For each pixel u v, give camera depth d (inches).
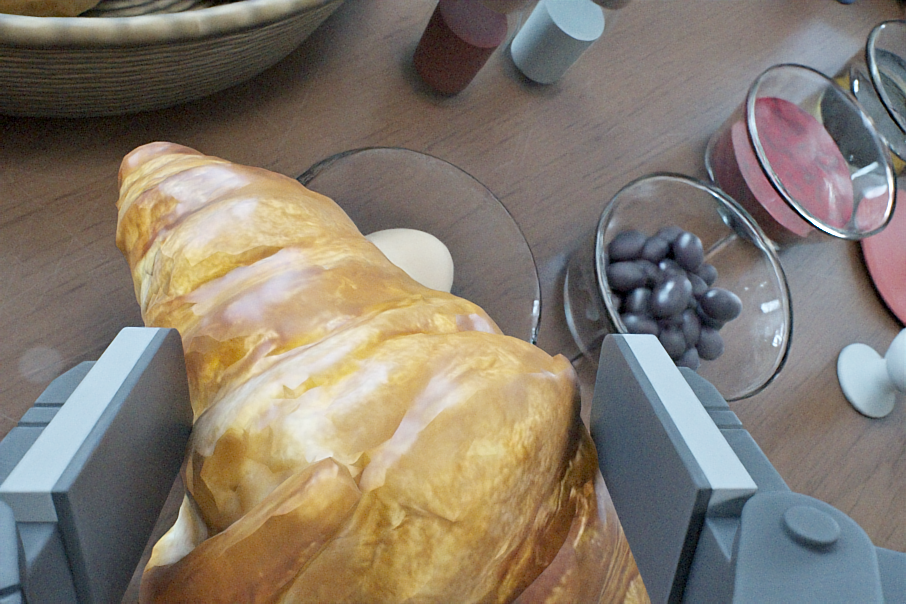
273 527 3.18
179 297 4.47
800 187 14.56
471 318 4.57
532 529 3.77
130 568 3.33
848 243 16.37
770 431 13.40
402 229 9.81
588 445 4.25
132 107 9.95
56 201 9.51
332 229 4.77
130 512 3.32
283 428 3.60
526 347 4.19
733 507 2.93
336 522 3.19
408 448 3.54
